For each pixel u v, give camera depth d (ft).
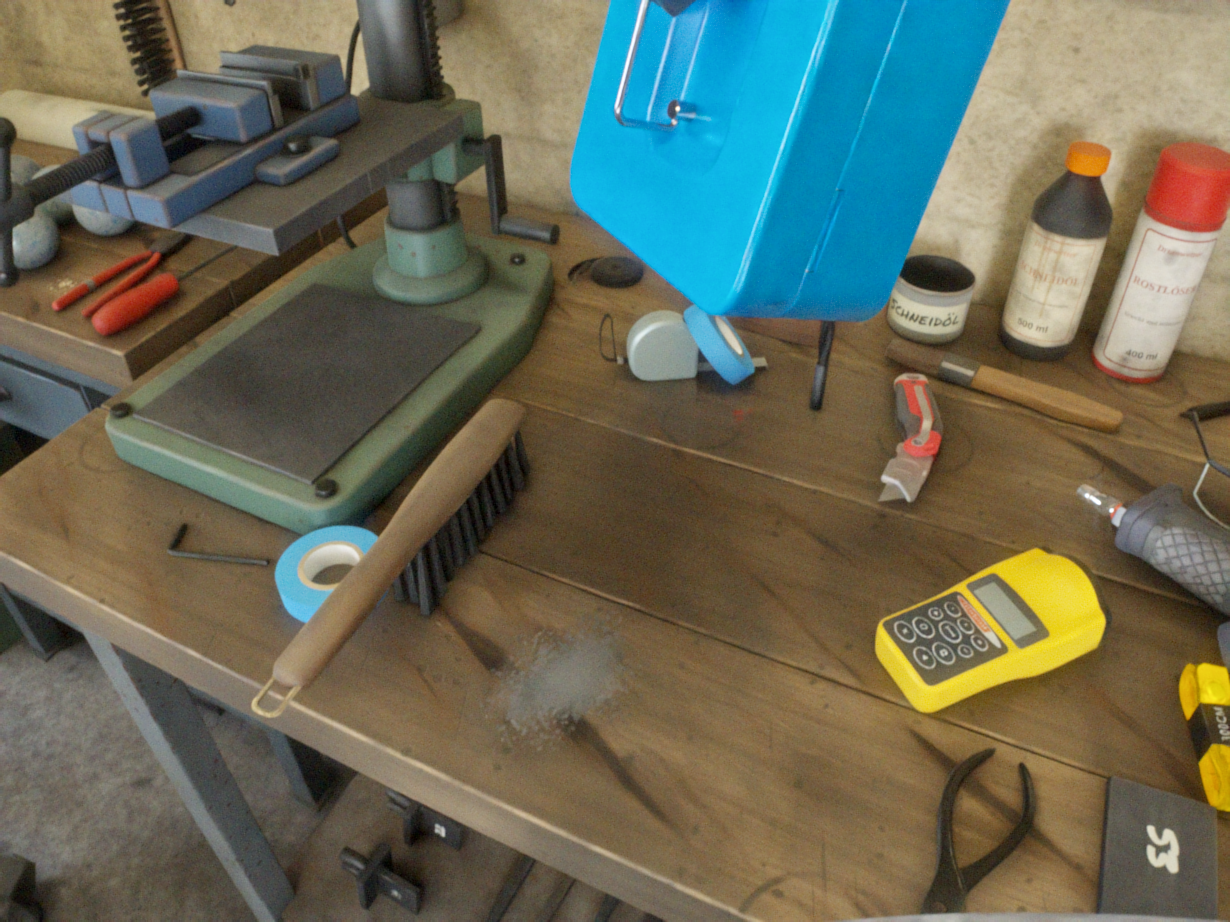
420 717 1.907
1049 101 2.627
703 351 2.592
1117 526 2.185
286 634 2.076
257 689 1.979
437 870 4.068
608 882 1.747
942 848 1.633
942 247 3.038
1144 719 1.853
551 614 2.107
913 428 2.467
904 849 1.667
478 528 2.242
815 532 2.283
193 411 2.485
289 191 2.001
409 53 2.484
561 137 3.452
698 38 1.305
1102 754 1.797
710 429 2.589
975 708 1.890
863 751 1.824
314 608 2.054
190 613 2.125
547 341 2.932
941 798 1.714
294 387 2.555
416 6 2.428
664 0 1.196
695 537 2.280
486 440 2.219
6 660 5.636
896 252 1.305
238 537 2.309
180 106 2.019
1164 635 2.012
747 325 2.936
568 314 3.048
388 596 2.156
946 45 1.142
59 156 4.225
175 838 4.751
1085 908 1.567
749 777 1.789
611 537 2.286
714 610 2.106
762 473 2.455
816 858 1.661
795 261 1.229
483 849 4.141
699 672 1.978
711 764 1.812
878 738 1.845
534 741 1.860
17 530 2.341
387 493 2.395
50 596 2.283
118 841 4.735
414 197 2.741
